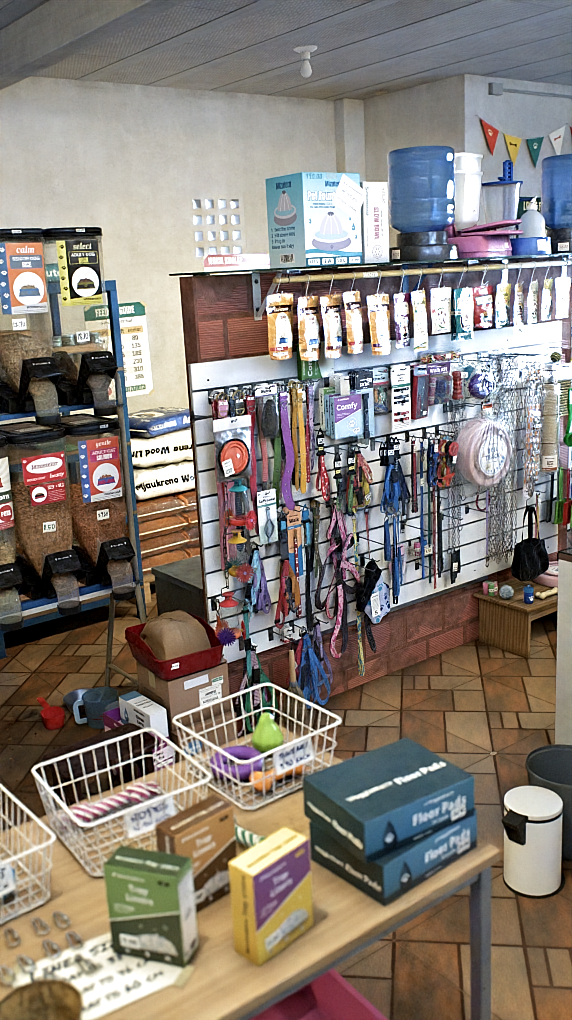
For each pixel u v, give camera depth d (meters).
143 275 5.974
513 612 4.534
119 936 1.541
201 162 6.092
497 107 6.164
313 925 1.598
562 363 4.830
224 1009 1.426
